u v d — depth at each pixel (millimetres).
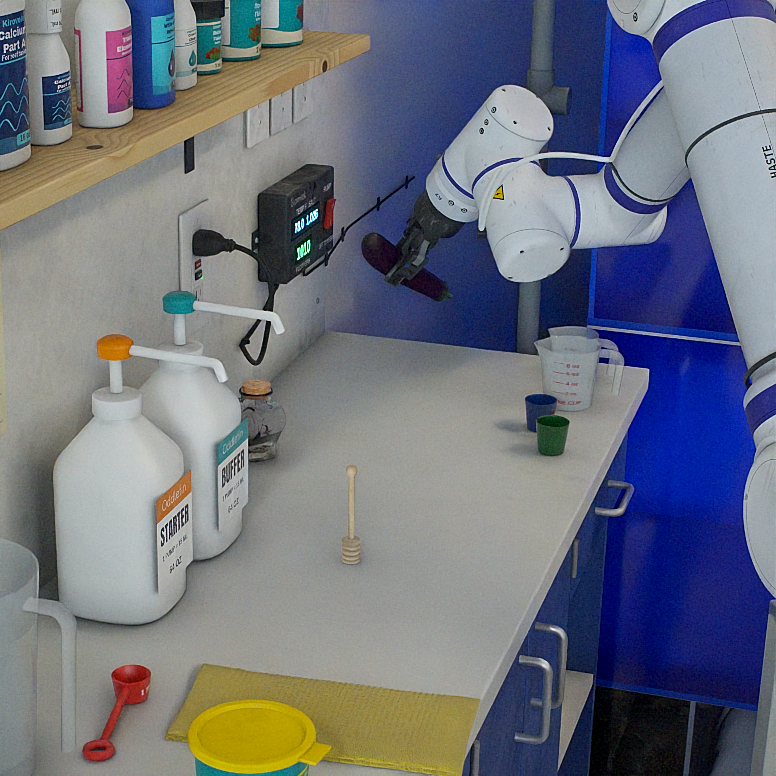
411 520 1971
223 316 2192
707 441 2572
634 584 2680
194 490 1825
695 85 1747
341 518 1972
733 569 2624
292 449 2162
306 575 1834
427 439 2204
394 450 2167
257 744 1366
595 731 2798
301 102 2352
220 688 1596
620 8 1842
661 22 1788
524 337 2650
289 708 1413
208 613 1748
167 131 1527
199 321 2104
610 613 2708
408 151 2972
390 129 2853
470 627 1733
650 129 2176
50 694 1591
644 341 2551
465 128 2398
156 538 1695
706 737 3063
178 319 1820
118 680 1591
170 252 2007
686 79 1757
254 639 1699
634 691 2740
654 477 2614
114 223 1853
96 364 1853
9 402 1676
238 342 2254
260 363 2343
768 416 1633
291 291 2429
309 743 1364
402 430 2231
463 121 3312
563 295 4550
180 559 1750
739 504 2588
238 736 1376
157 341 2002
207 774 1355
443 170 2428
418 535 1934
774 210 1676
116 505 1669
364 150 2730
